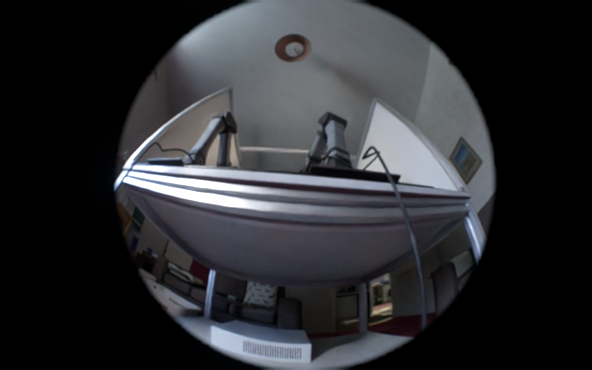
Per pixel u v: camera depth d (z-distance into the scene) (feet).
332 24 3.232
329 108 6.266
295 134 7.288
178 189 0.678
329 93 5.743
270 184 0.771
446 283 1.245
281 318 2.713
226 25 2.808
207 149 1.482
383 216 0.697
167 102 4.867
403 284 4.894
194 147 1.347
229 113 1.813
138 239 3.090
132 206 3.243
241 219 0.734
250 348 0.851
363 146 4.543
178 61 3.420
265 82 5.364
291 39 3.267
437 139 4.480
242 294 4.338
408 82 4.643
